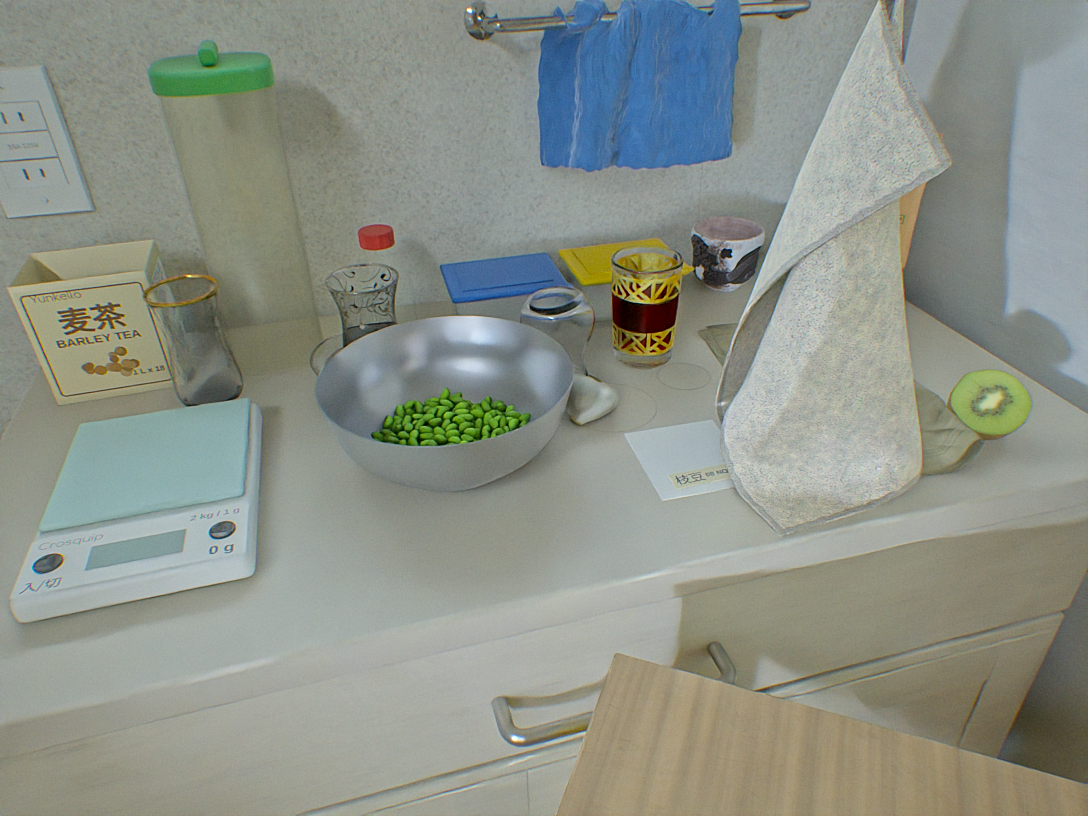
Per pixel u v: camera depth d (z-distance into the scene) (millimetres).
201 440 577
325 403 555
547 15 731
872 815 360
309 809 539
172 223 737
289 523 542
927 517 540
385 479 529
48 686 433
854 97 423
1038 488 558
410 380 638
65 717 425
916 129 398
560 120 753
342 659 459
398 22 700
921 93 811
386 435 595
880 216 448
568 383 563
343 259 799
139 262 706
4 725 417
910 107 397
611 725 401
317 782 526
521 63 746
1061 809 361
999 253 749
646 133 745
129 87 671
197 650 451
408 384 637
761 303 543
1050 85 670
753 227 835
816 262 460
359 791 544
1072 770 771
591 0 692
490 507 551
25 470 600
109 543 494
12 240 708
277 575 500
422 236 808
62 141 673
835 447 537
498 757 567
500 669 517
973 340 798
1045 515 594
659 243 825
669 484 566
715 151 769
